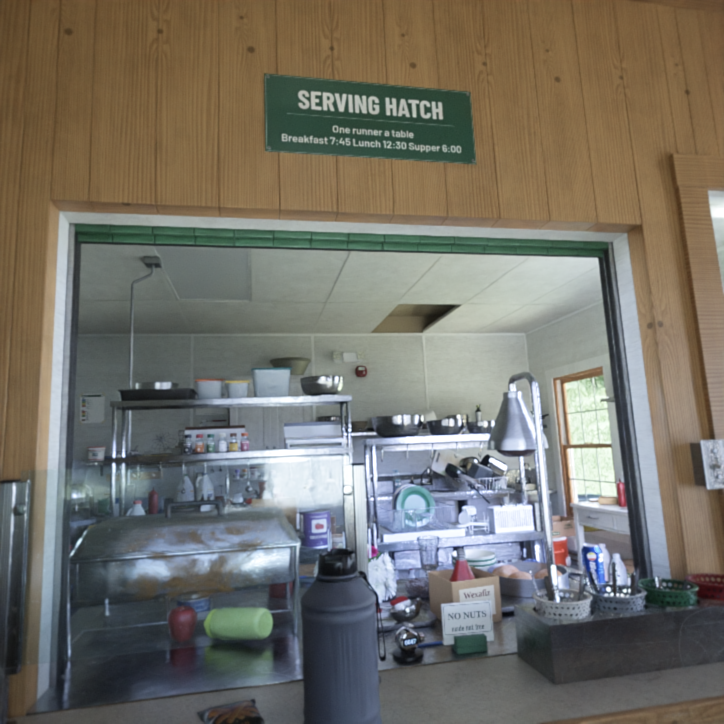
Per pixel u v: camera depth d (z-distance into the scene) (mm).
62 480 1176
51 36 1205
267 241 1383
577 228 1431
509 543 3040
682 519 1307
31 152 1156
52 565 1136
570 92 1448
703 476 1303
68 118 1183
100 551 1312
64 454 1185
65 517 1189
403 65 1364
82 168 1171
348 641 860
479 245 1479
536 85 1431
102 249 3194
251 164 1245
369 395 5752
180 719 949
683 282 1419
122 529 1349
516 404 1674
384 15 1377
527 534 2964
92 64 1213
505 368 6100
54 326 1165
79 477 2921
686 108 1515
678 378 1369
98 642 1367
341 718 840
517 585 1539
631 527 1468
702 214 1446
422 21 1396
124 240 1315
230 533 1383
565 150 1415
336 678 849
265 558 1385
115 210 1211
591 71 1473
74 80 1199
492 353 6099
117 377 5303
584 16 1499
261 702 1000
